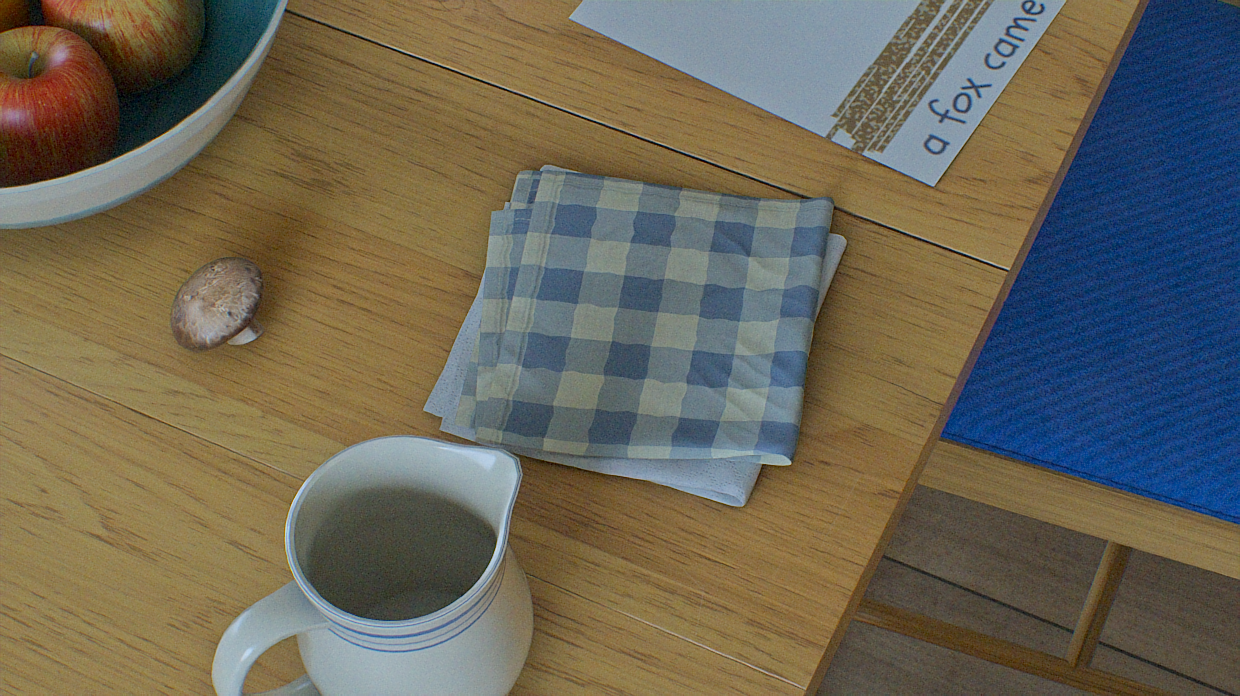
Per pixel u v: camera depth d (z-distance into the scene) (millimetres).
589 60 1232
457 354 1131
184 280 1161
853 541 1074
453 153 1200
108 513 1090
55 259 1170
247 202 1186
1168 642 1875
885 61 1226
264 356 1136
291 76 1230
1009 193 1179
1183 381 1468
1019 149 1194
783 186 1184
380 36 1244
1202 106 1586
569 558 1072
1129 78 1601
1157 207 1542
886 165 1188
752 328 1126
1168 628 1882
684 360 1119
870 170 1189
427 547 1042
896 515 1097
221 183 1193
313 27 1248
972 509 1945
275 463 1103
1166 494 1442
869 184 1184
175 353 1138
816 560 1069
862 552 1071
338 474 966
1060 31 1236
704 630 1051
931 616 1892
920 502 1949
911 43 1232
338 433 1111
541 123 1210
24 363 1137
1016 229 1167
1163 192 1549
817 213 1161
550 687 1038
